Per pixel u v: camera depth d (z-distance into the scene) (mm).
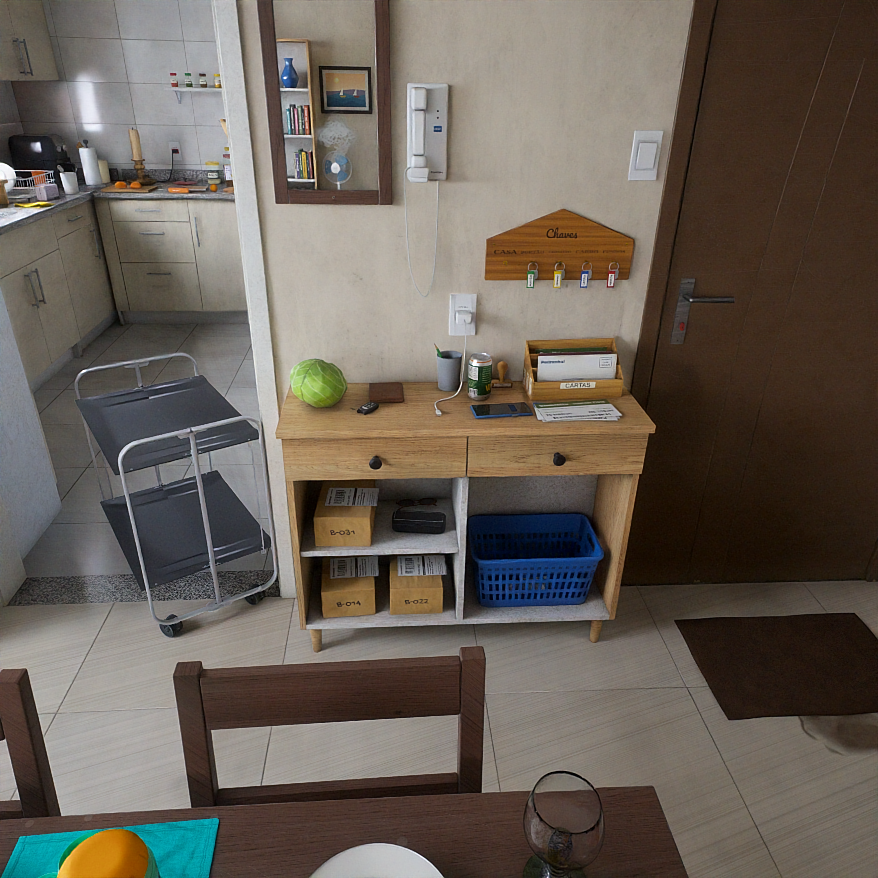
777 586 2499
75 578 2485
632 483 1929
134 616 2315
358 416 1842
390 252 1894
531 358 1965
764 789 1786
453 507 2169
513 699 2025
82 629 2259
